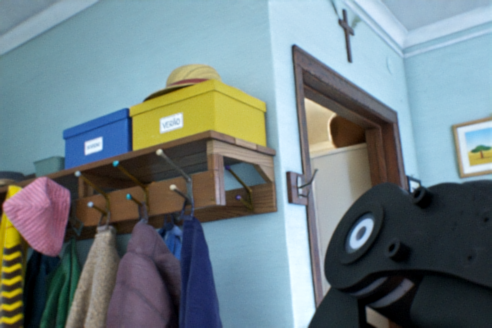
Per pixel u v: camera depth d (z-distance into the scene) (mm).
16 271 1463
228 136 1294
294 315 1374
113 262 1376
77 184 1722
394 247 201
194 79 1414
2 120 2462
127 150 1464
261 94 1546
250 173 1527
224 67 1653
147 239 1291
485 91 2480
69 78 2175
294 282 1404
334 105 2026
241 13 1642
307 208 1529
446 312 168
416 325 183
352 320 220
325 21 1937
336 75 1893
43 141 2224
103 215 1451
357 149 2551
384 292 216
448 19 2575
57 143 2158
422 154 2617
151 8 1916
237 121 1371
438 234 186
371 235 225
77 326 1338
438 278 181
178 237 1582
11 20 2345
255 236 1483
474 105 2501
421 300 182
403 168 2368
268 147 1501
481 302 157
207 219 1579
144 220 1328
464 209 180
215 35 1698
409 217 209
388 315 231
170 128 1374
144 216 1323
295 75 1626
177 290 1279
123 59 1974
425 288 184
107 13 2078
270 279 1431
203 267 1182
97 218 1476
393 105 2467
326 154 2642
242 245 1506
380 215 228
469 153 2475
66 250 1525
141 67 1903
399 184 2318
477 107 2491
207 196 1237
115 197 1442
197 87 1332
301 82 1641
